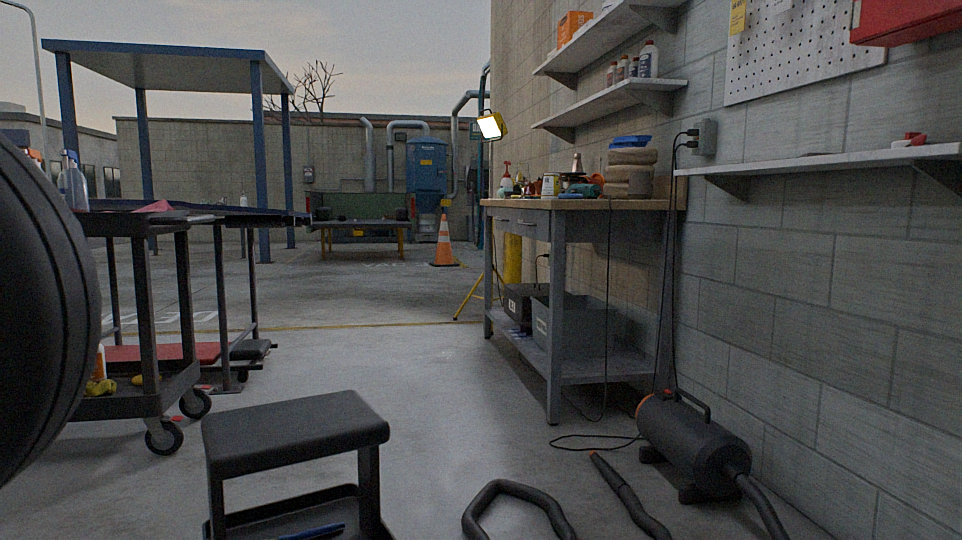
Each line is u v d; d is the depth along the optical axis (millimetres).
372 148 11201
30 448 769
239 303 4726
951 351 1165
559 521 1484
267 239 7620
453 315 4288
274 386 2646
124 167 10858
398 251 9438
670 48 2257
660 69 2340
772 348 1700
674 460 1690
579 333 2433
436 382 2717
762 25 1699
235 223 2460
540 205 2179
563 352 2436
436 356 3167
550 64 3126
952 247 1159
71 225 806
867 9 1166
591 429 2171
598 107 2651
